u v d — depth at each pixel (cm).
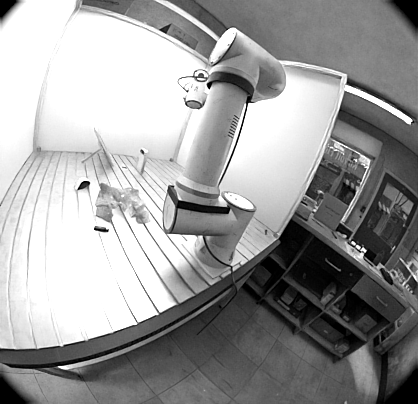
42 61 32.6
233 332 96.0
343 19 42.0
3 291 10.6
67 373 22.2
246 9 93.6
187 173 35.9
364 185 197.4
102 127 95.1
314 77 63.9
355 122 195.3
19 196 33.5
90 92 75.6
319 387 43.4
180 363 64.7
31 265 21.1
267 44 150.4
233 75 27.0
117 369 46.7
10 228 22.9
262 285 133.6
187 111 135.7
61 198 46.2
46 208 38.1
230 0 84.7
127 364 52.4
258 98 43.2
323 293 99.7
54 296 19.8
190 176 35.4
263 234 82.7
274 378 60.0
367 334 55.3
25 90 29.0
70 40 43.1
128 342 20.7
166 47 88.5
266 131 90.6
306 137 74.0
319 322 91.2
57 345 11.9
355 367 48.5
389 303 45.0
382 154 165.1
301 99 72.5
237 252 60.7
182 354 71.0
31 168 49.9
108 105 89.5
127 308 28.0
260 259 61.7
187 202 34.3
